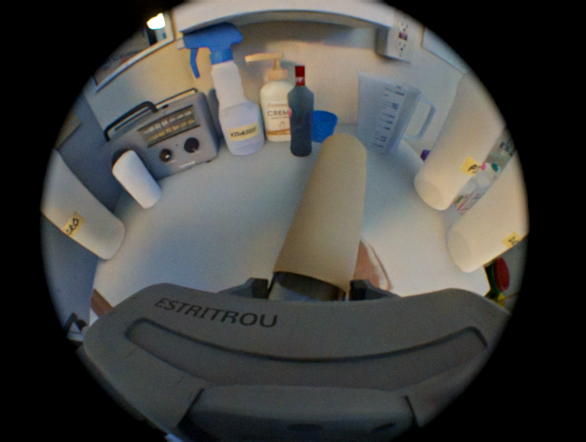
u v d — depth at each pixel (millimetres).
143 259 203
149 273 191
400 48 153
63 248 125
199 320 59
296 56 218
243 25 149
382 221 213
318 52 211
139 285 182
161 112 188
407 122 220
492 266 612
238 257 200
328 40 186
